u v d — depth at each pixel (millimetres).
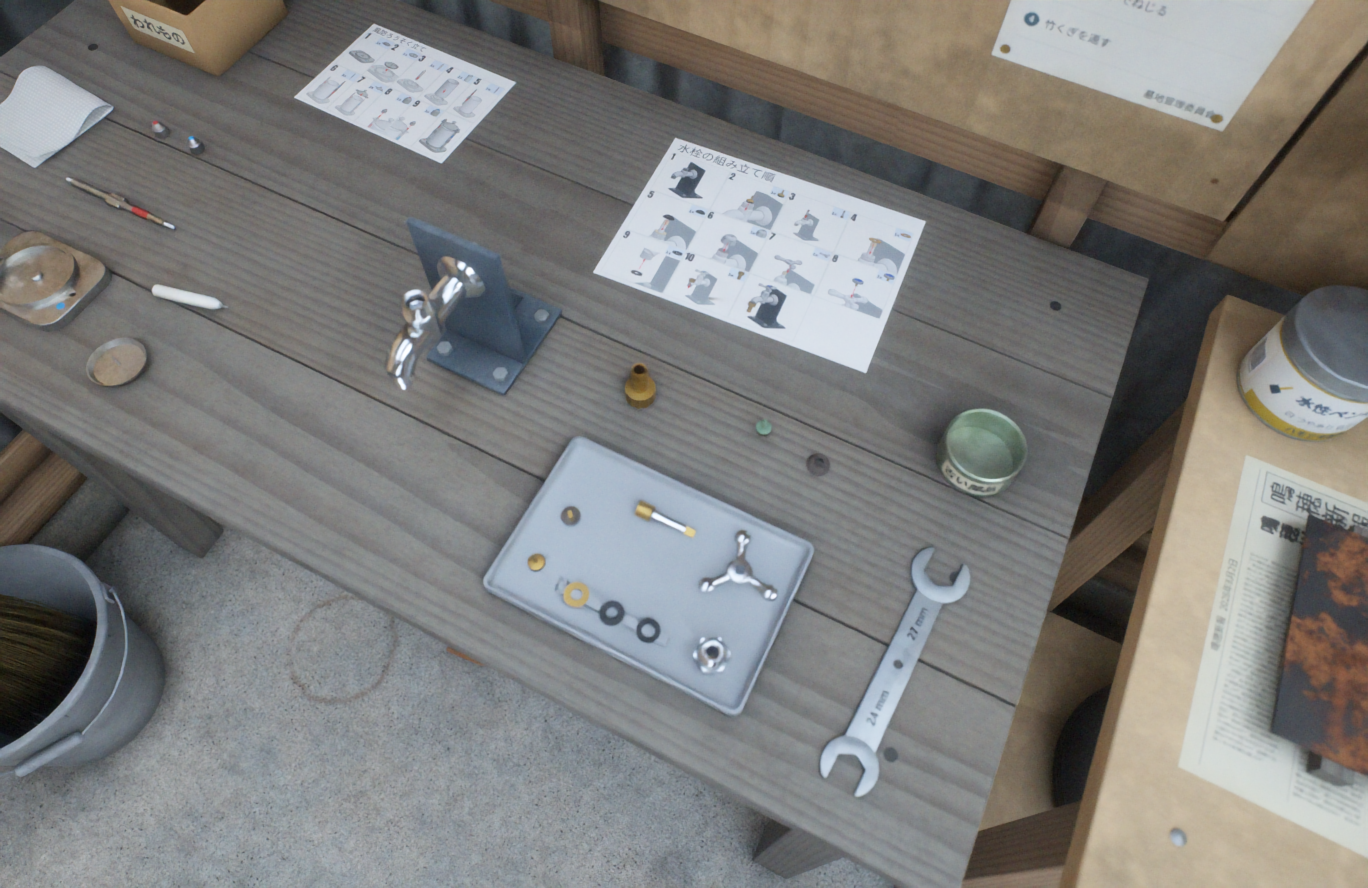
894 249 963
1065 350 906
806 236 970
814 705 735
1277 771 697
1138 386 1210
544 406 864
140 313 907
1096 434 860
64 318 892
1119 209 974
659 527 803
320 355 887
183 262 939
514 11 1200
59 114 1020
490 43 1108
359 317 910
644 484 822
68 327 898
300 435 845
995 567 794
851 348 902
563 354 893
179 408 856
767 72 1046
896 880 681
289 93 1061
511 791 1442
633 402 858
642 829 1419
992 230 979
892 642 757
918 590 779
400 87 1068
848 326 914
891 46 874
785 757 715
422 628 771
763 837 1360
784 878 1389
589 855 1400
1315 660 717
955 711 734
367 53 1095
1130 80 791
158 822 1412
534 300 916
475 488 822
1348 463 827
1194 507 803
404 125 1038
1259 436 839
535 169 1010
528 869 1389
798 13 893
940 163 1036
